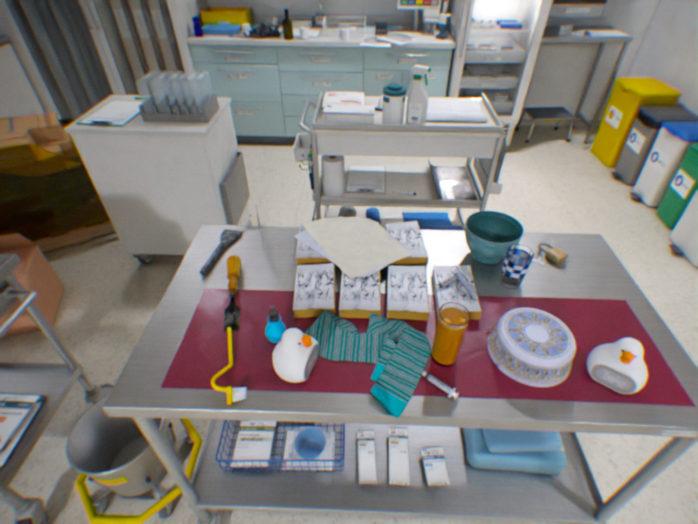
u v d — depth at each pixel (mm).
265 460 1266
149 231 2317
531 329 932
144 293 2366
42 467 1637
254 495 1283
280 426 1451
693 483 1607
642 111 3118
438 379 897
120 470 1294
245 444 1385
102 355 2039
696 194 2545
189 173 2069
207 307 1072
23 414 1468
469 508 1259
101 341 2104
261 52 3311
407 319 1045
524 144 3896
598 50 3737
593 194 3215
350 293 1072
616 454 1686
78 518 1503
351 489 1296
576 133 4087
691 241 2576
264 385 898
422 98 1866
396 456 1347
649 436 1745
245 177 2506
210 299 1095
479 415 849
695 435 852
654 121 2986
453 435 1430
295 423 1460
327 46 3244
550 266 1205
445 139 1946
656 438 1739
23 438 1441
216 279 1155
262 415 863
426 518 1503
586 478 1329
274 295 1107
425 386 898
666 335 1013
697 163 2615
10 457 1392
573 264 1213
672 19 3368
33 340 2109
